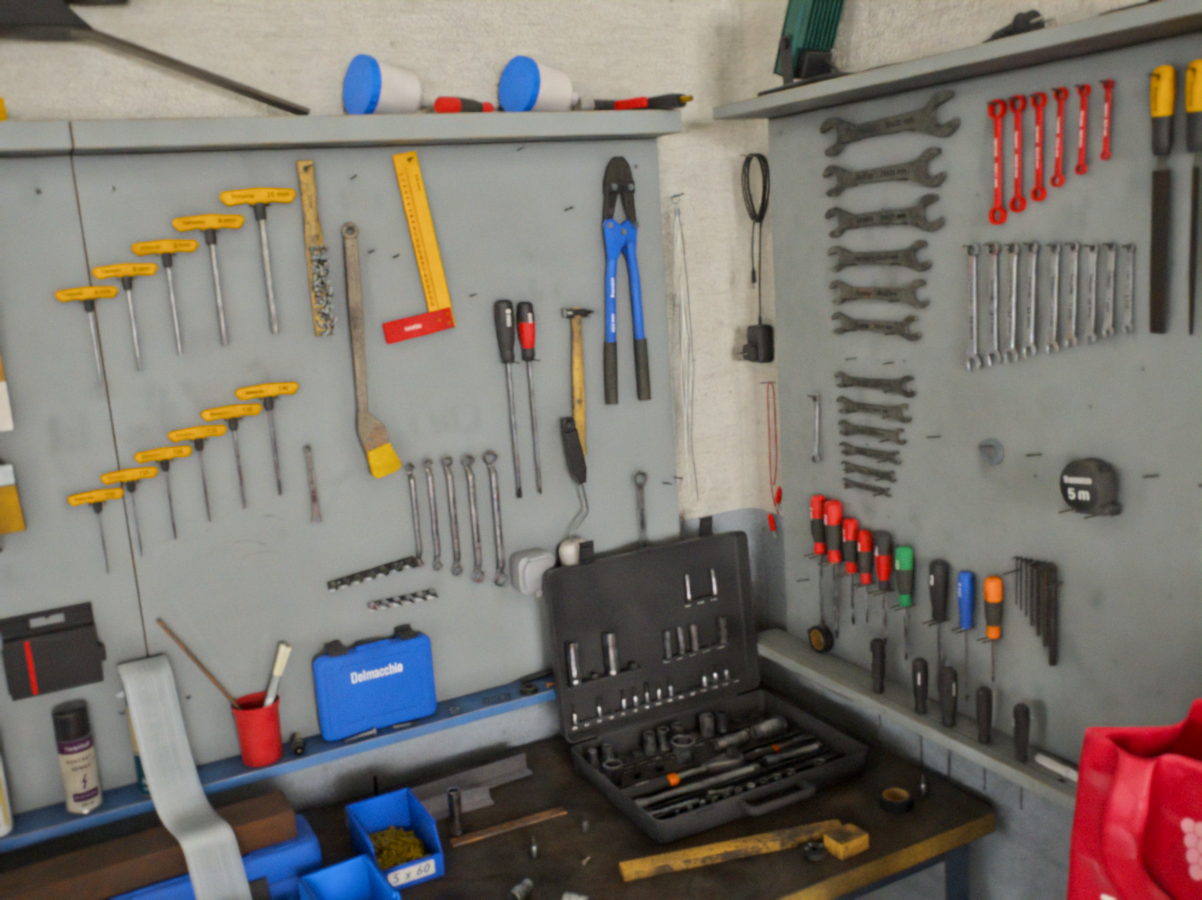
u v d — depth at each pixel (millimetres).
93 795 1703
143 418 1722
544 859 1738
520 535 2051
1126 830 1113
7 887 1498
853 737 2070
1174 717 1471
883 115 1782
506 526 2035
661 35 2083
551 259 2005
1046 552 1620
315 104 1809
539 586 2017
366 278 1854
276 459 1814
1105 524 1522
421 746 2052
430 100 1895
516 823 1843
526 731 2150
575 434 2028
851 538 1976
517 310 1988
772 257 2146
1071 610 1596
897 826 1760
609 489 2126
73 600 1710
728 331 2240
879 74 1609
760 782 1861
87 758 1692
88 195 1645
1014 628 1697
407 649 1919
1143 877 1111
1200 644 1422
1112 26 1270
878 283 1850
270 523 1834
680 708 2123
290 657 1880
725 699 2159
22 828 1665
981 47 1439
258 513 1823
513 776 2007
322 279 1783
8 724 1691
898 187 1776
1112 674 1549
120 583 1738
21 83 1615
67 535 1694
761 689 2311
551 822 1846
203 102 1732
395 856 1741
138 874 1553
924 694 1823
